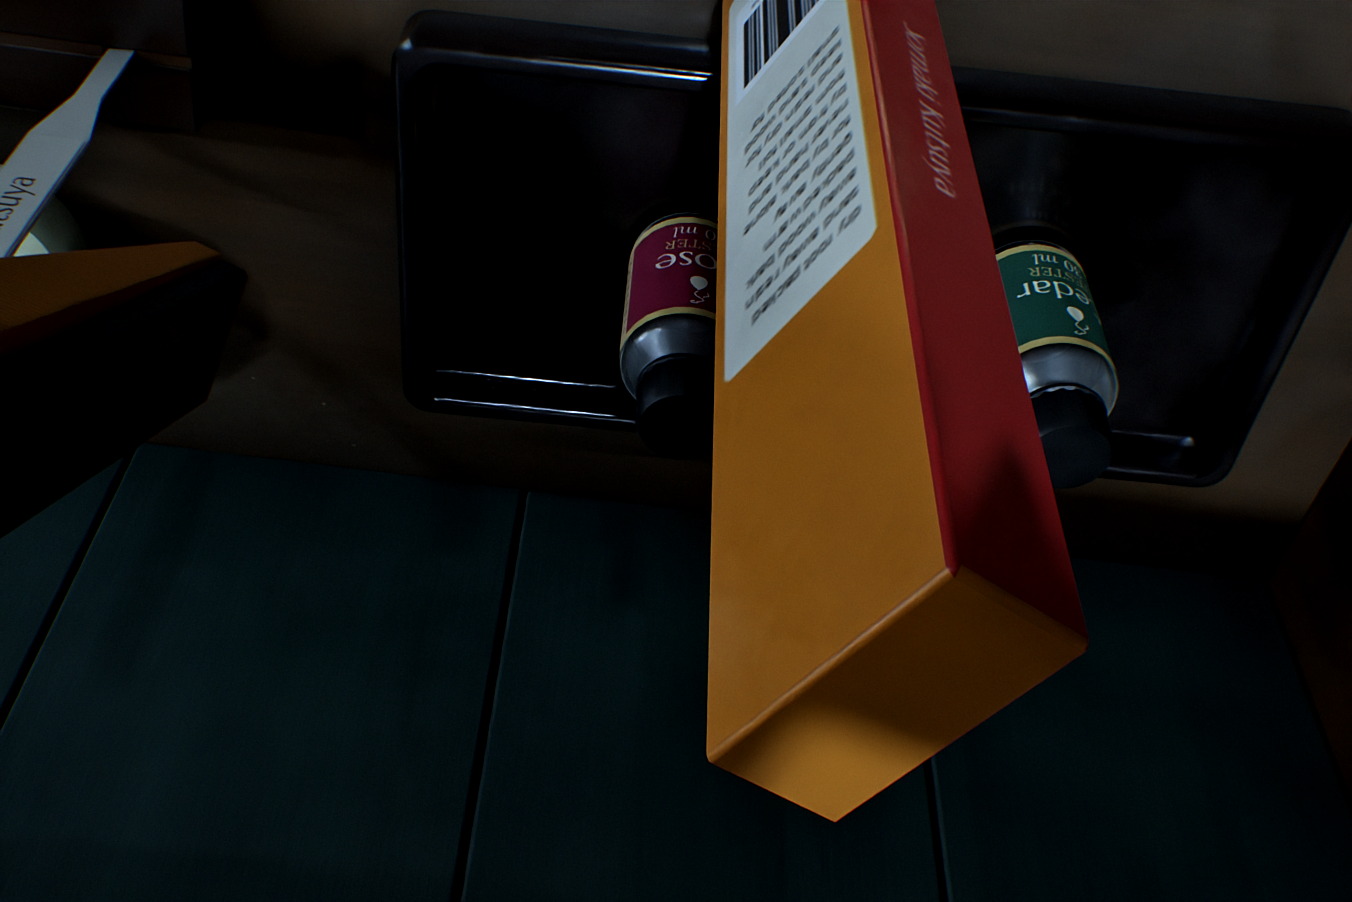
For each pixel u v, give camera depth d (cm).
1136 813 40.2
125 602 41.1
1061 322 35.8
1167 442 43.3
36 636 39.8
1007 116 34.9
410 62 34.5
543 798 38.0
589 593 43.7
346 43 36.6
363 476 46.2
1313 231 37.3
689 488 46.6
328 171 39.2
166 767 37.2
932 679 16.2
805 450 19.1
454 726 39.4
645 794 38.6
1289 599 46.6
